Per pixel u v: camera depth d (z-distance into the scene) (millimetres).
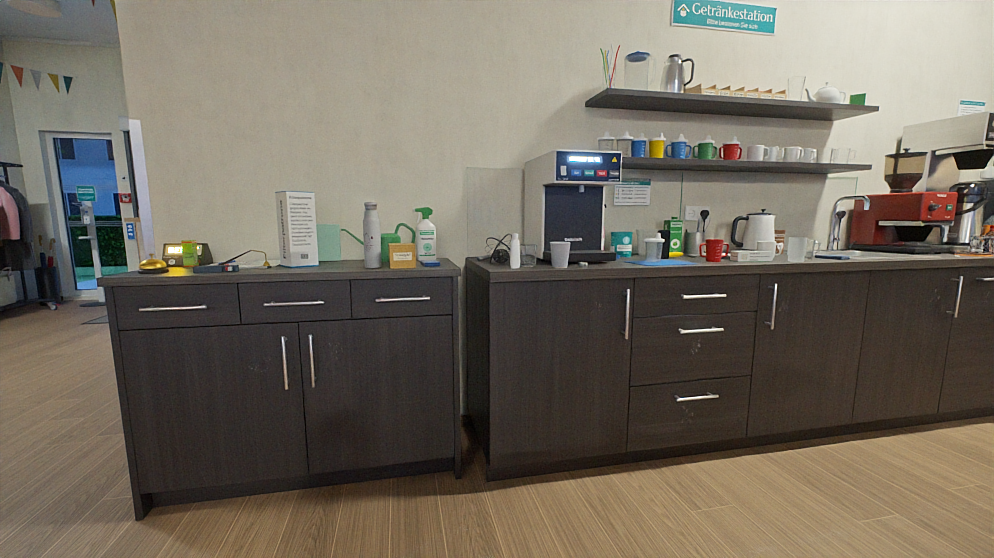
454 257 2226
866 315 2089
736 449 2126
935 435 2262
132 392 1562
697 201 2477
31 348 3780
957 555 1460
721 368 1953
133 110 1843
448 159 2149
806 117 2493
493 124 2171
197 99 1887
